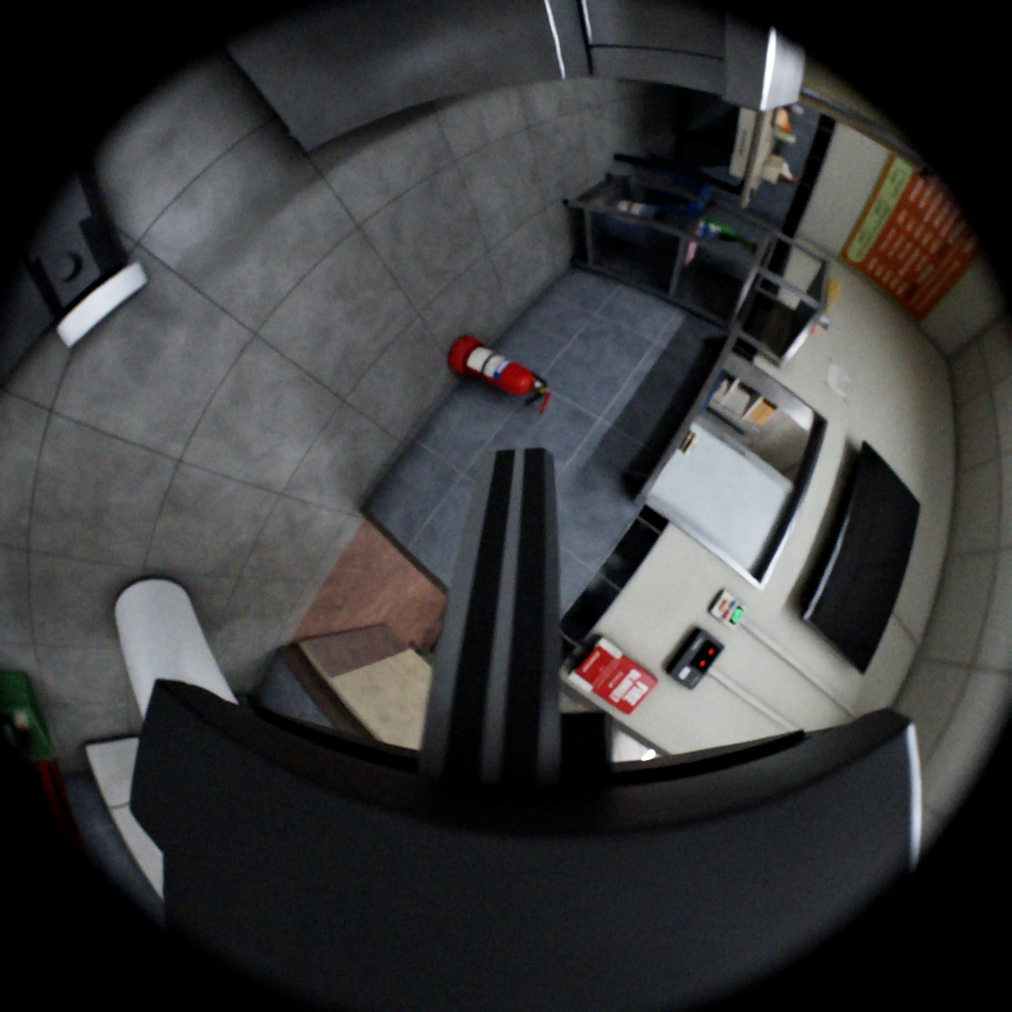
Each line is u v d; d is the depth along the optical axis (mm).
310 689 1251
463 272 966
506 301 1252
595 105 608
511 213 895
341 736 50
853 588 713
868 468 767
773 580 899
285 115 157
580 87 498
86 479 316
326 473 1071
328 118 173
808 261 1064
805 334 775
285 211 408
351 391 951
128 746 468
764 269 708
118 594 469
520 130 596
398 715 1482
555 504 55
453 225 782
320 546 1258
